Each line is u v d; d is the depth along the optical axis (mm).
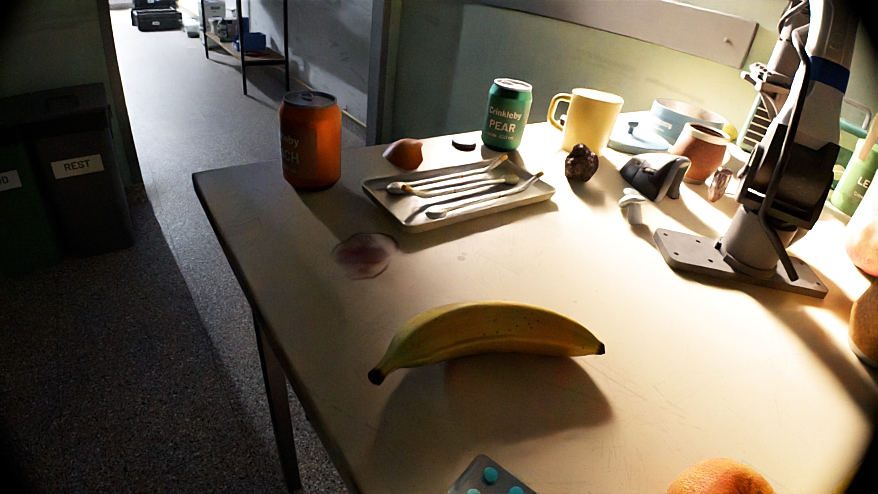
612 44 1223
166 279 1370
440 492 217
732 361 324
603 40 1242
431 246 411
